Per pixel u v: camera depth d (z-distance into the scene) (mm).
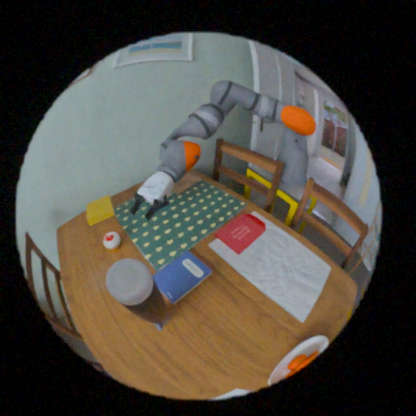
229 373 238
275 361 239
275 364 230
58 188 548
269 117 653
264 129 1098
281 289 417
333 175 2778
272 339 303
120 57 327
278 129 1237
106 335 301
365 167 809
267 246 541
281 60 703
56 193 549
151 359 270
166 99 692
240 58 709
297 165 741
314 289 392
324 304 339
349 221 453
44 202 504
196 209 689
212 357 284
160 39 325
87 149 577
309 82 2030
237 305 397
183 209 690
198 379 226
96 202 607
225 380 217
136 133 710
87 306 359
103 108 512
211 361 275
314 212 1802
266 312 371
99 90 429
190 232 598
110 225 625
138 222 637
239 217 641
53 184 515
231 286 443
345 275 392
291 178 783
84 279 431
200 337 332
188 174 900
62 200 593
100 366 238
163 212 679
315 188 569
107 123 576
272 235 577
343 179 2722
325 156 3812
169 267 480
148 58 440
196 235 588
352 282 352
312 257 488
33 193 420
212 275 472
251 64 796
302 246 529
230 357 280
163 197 560
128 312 373
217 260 511
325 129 4612
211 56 613
